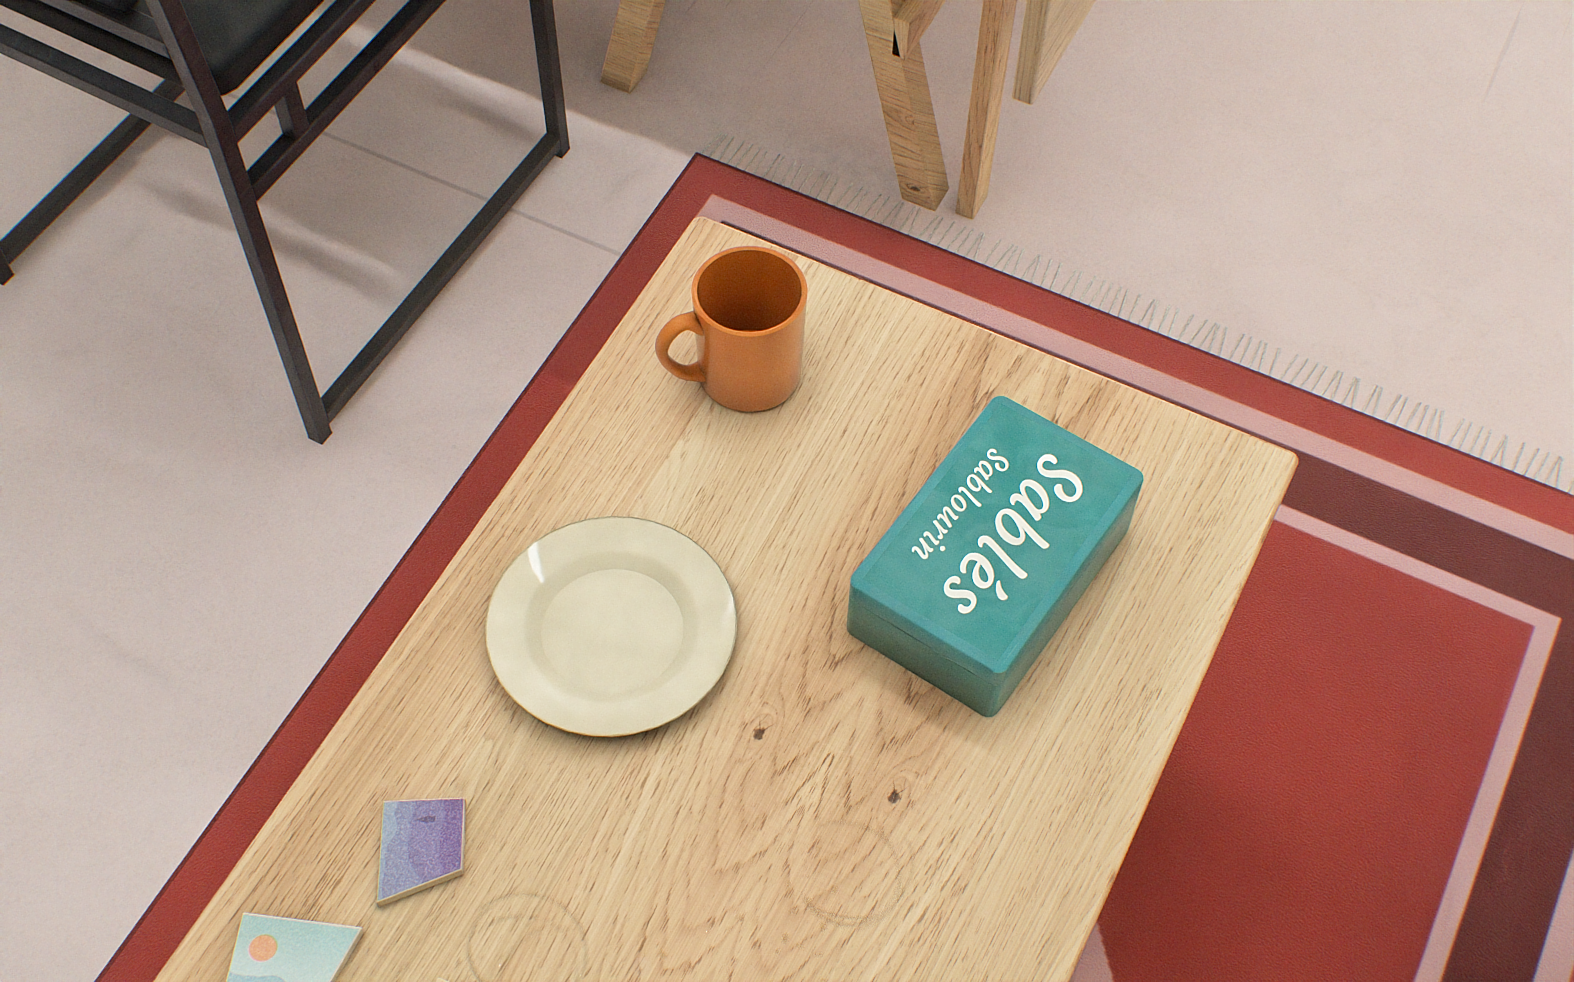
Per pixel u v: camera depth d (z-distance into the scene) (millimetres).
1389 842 1673
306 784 1238
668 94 2159
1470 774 1709
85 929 1625
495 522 1347
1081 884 1206
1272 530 1846
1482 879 1655
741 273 1380
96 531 1839
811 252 2029
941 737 1260
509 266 2022
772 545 1339
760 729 1262
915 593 1243
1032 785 1242
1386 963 1614
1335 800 1694
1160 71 2186
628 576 1319
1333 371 1957
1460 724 1736
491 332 1974
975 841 1221
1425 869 1660
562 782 1240
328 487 1869
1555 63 2198
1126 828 1227
